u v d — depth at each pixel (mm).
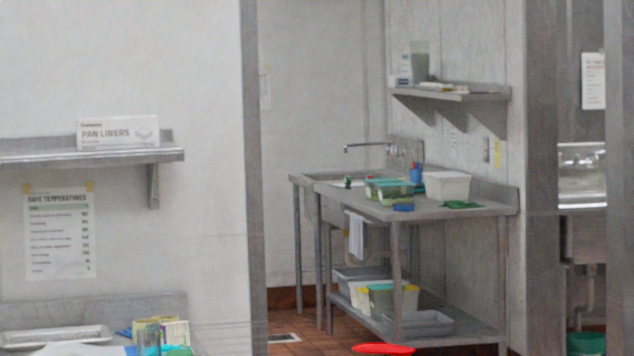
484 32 8562
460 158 9177
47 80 4890
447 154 9433
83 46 4895
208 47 4979
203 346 4722
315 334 9931
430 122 9657
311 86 10652
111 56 4919
